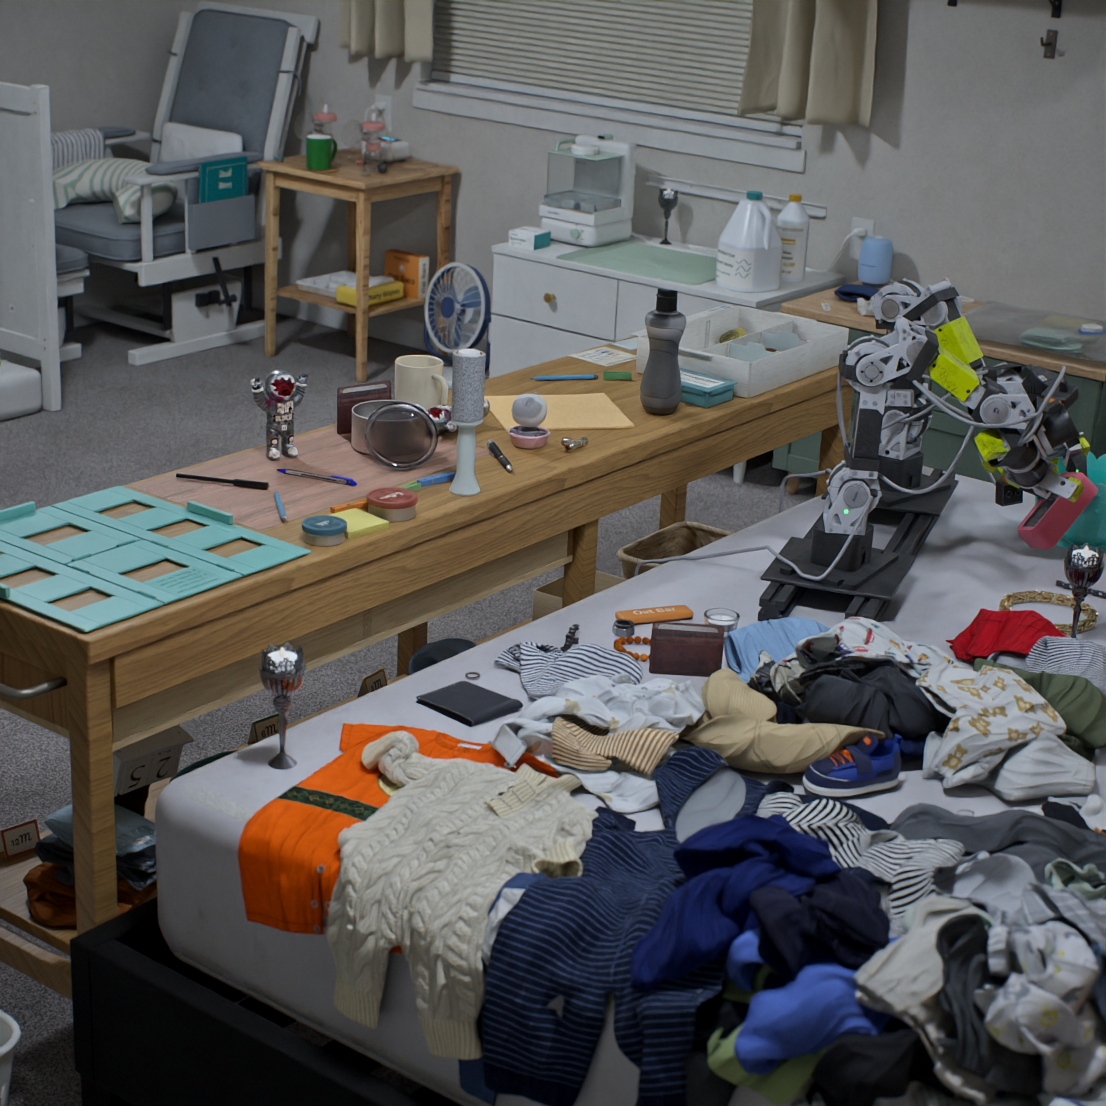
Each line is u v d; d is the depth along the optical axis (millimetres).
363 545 2996
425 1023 2353
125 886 3028
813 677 2809
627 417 3638
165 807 2615
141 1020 2627
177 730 3128
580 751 2654
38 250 5894
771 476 5775
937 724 2753
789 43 5557
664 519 4395
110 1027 2674
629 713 2721
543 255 5865
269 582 2857
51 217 5859
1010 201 5467
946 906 2158
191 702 2839
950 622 3238
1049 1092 2004
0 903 2990
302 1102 2467
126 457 5682
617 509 3505
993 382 3200
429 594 3198
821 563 3285
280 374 3289
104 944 2672
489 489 3241
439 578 3165
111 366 6521
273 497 3159
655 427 3590
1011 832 2464
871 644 2897
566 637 3099
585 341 5840
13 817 3738
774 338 3991
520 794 2575
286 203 7095
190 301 6646
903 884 2319
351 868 2410
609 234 5992
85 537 2945
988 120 5447
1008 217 5482
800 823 2487
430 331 6518
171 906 2649
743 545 3523
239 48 6839
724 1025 2124
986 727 2694
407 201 6756
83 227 6478
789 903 2123
